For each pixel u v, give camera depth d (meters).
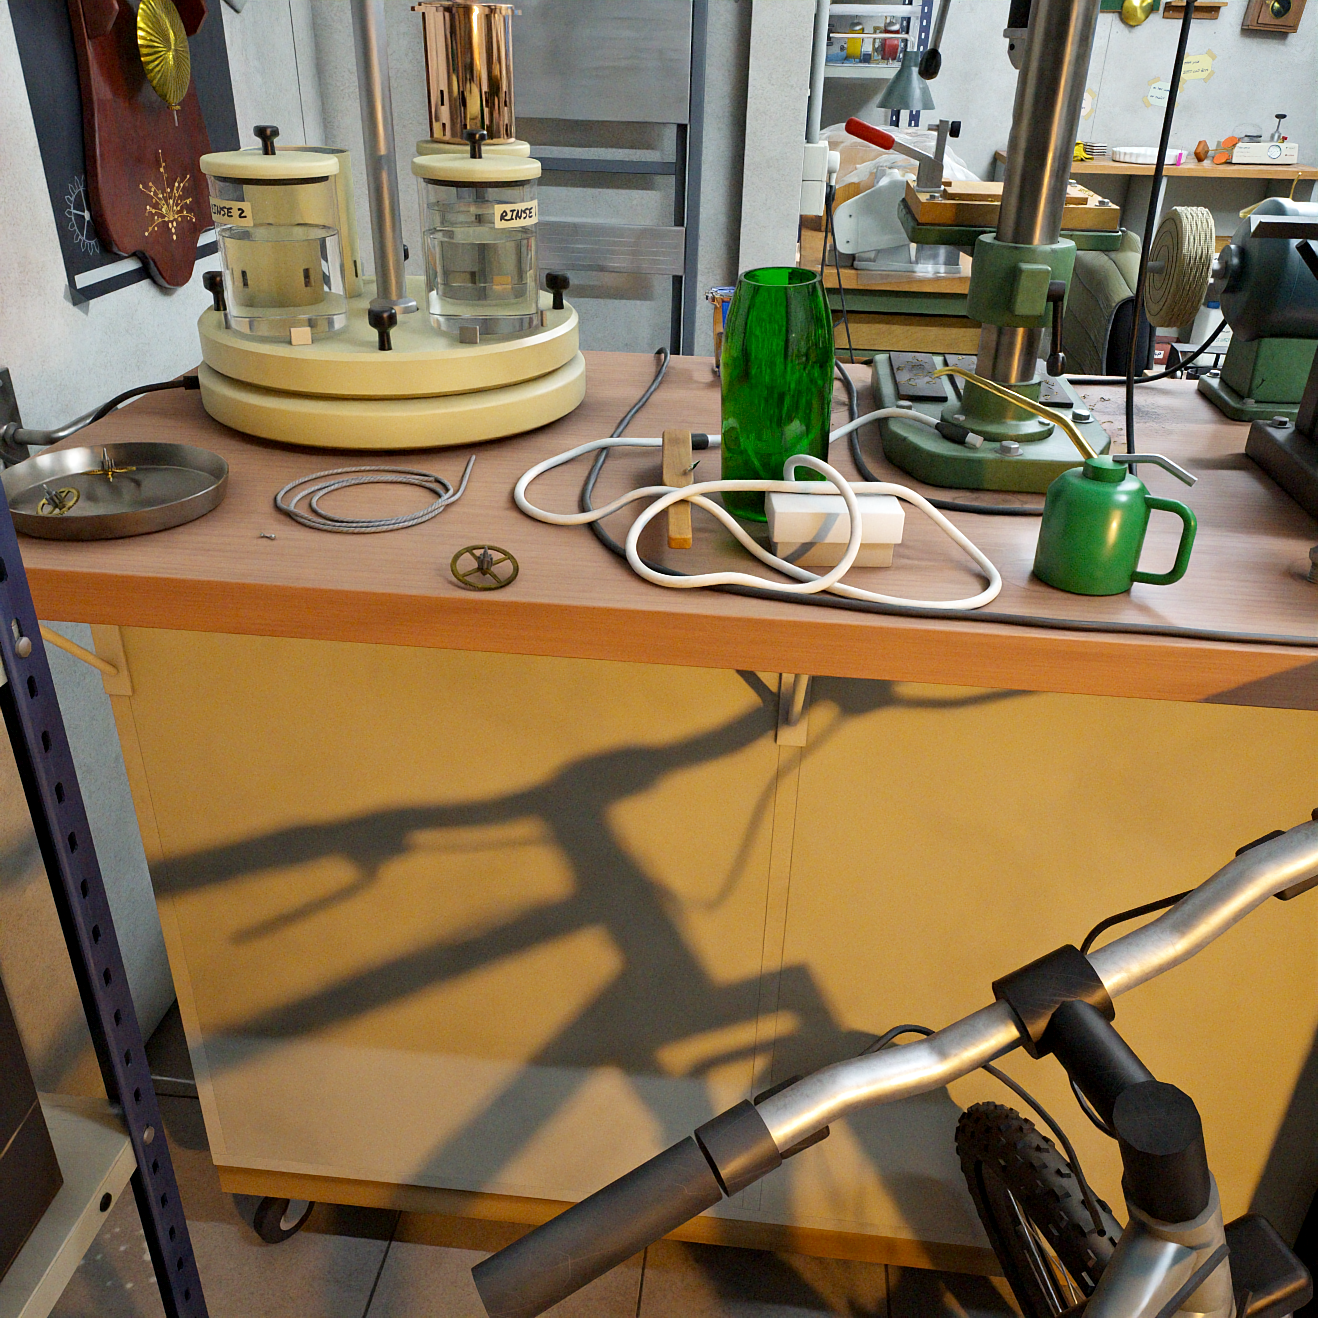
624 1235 0.541
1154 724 0.970
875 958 1.114
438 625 0.743
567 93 1.960
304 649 1.020
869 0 4.811
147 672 1.048
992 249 0.898
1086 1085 0.556
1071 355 2.441
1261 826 1.004
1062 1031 0.575
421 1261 1.423
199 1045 1.264
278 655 1.026
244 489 0.887
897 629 0.712
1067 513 0.741
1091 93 4.883
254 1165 1.346
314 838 1.117
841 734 1.005
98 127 1.387
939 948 1.101
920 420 0.973
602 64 1.936
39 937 1.414
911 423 0.985
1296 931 1.050
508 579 0.748
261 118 1.846
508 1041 1.215
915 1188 1.253
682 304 2.165
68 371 1.392
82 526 0.782
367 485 0.902
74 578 0.754
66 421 1.395
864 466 0.953
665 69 1.931
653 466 0.958
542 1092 1.244
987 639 0.709
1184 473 0.716
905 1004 1.137
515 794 1.069
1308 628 0.722
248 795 1.101
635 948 1.139
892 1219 1.279
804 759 1.020
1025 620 0.713
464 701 1.028
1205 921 0.595
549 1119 1.262
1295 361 1.100
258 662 1.031
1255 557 0.819
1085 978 0.587
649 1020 1.181
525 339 0.982
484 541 0.811
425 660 1.013
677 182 2.025
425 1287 1.395
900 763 1.012
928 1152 1.226
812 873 1.076
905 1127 1.213
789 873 1.079
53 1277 0.781
